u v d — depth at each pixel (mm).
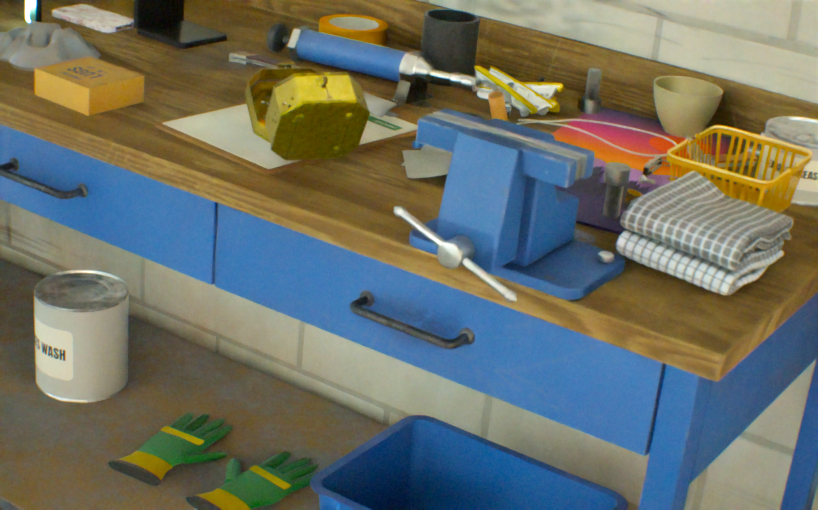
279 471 2434
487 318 1639
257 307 2793
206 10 2512
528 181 1538
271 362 2815
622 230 1720
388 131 1978
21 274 3076
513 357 1635
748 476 2284
